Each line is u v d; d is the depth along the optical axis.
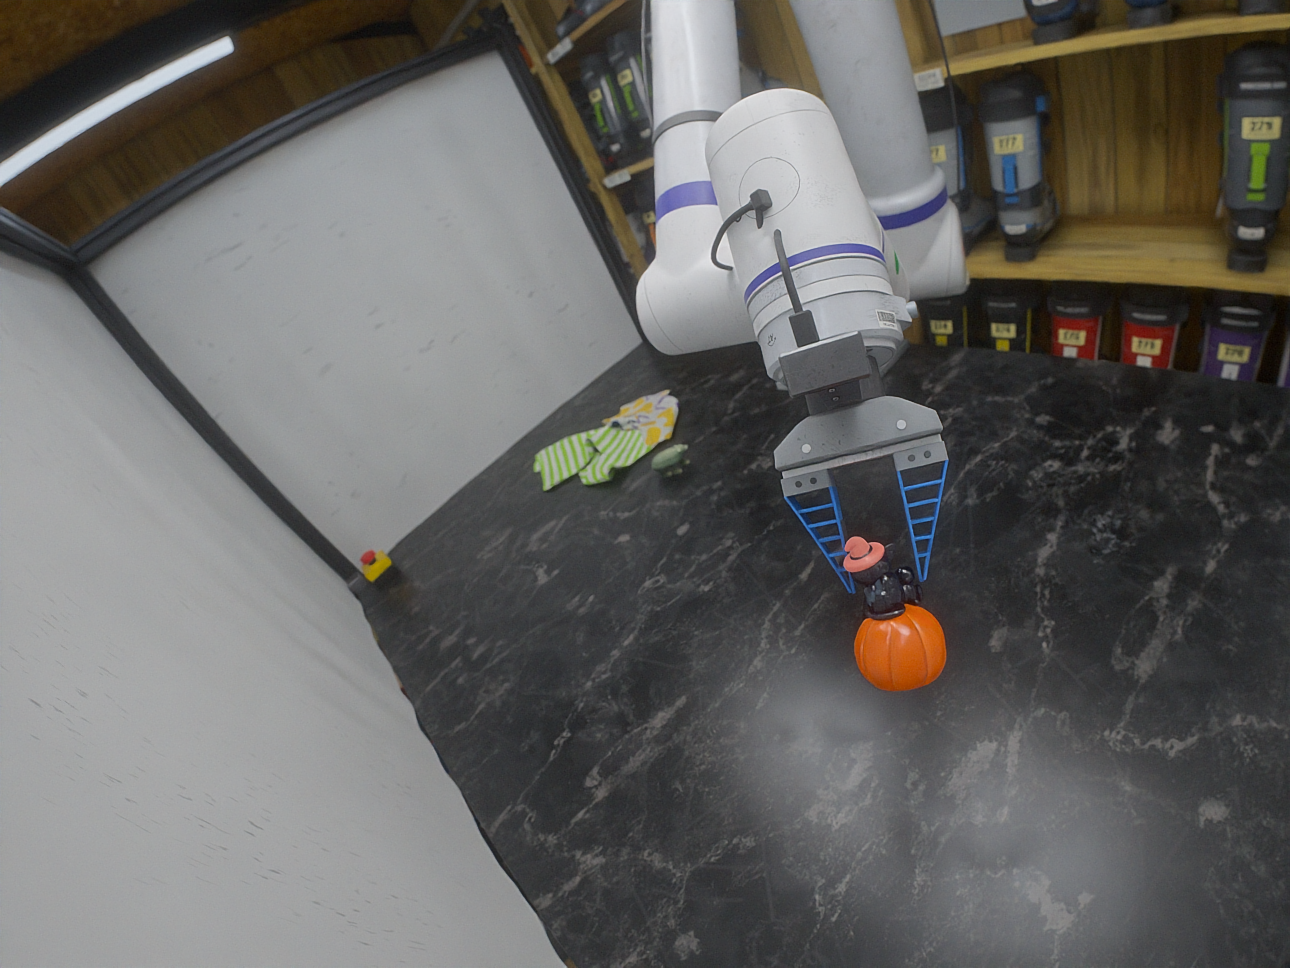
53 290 0.606
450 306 1.258
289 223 0.966
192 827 0.229
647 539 0.916
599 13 1.141
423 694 0.857
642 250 1.903
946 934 0.366
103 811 0.181
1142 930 0.299
